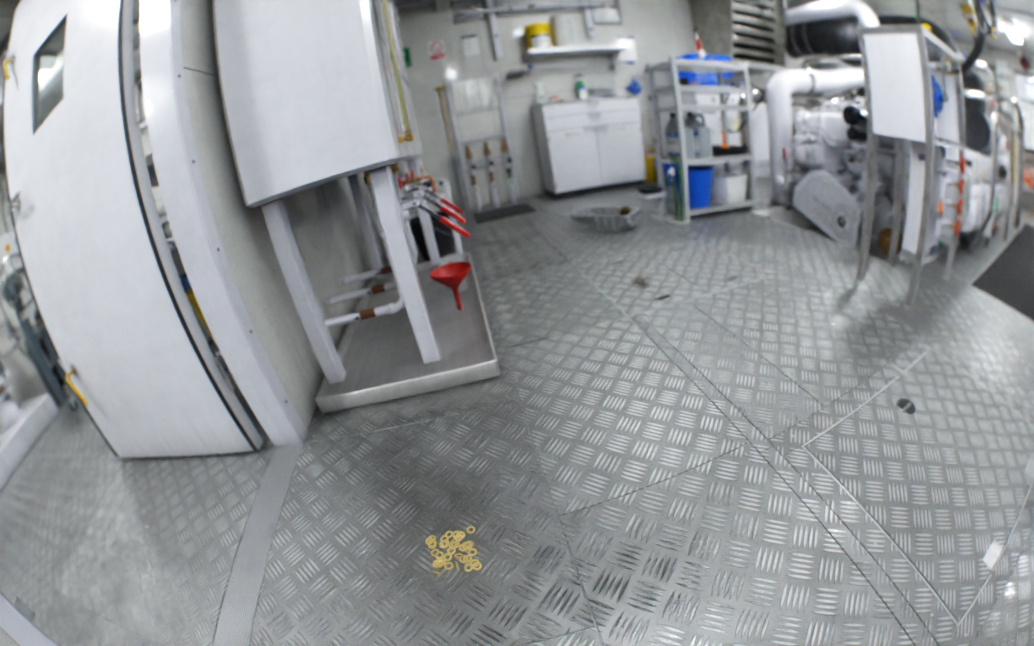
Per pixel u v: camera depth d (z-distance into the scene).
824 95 3.761
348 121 0.766
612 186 3.570
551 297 1.524
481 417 0.938
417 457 0.834
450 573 0.550
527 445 0.825
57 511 0.478
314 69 0.695
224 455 0.872
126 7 0.347
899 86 0.699
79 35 0.300
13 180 0.347
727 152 2.117
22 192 0.384
